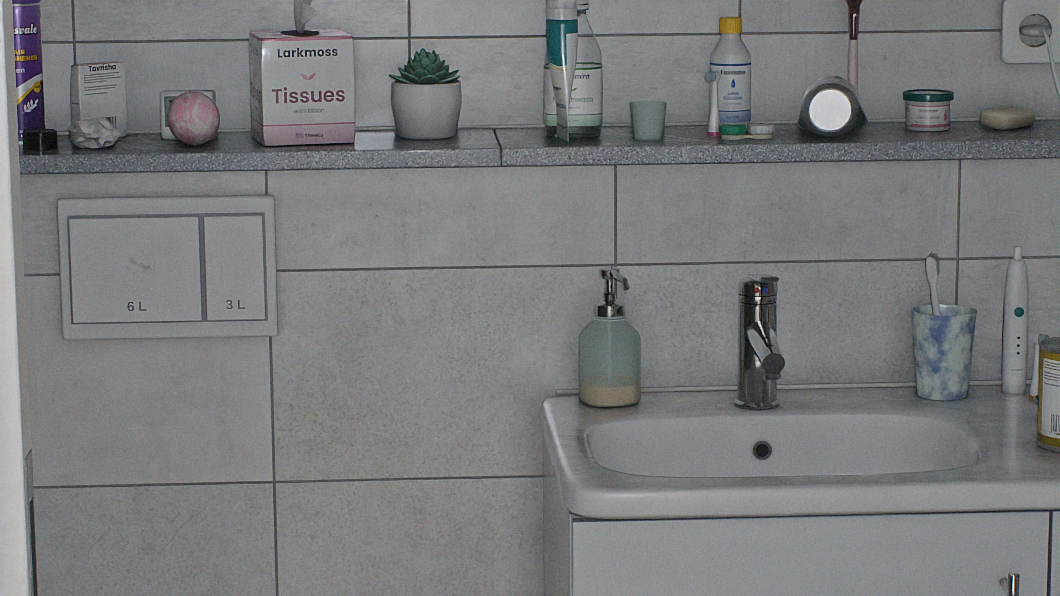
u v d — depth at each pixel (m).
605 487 2.583
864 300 3.009
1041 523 2.611
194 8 3.081
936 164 2.984
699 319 3.001
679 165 2.967
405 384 2.995
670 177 2.969
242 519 3.013
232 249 2.936
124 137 3.061
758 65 3.133
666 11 3.115
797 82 3.140
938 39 3.140
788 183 2.978
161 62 3.091
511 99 3.123
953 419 2.862
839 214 2.988
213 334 2.960
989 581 2.619
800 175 2.977
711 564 2.599
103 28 3.079
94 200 2.925
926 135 3.020
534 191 2.963
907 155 2.966
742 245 2.988
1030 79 3.156
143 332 2.955
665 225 2.979
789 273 2.998
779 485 2.586
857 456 2.907
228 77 3.098
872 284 3.006
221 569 3.022
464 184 2.957
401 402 2.999
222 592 3.027
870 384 3.022
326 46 2.957
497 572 3.042
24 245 2.940
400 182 2.952
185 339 2.971
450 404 3.002
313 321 2.975
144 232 2.927
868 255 2.999
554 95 2.980
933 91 3.085
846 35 3.133
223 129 3.105
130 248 2.929
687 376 3.013
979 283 3.013
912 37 3.138
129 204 2.927
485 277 2.978
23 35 2.981
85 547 3.008
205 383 2.981
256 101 2.993
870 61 3.140
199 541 3.015
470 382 2.999
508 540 3.036
